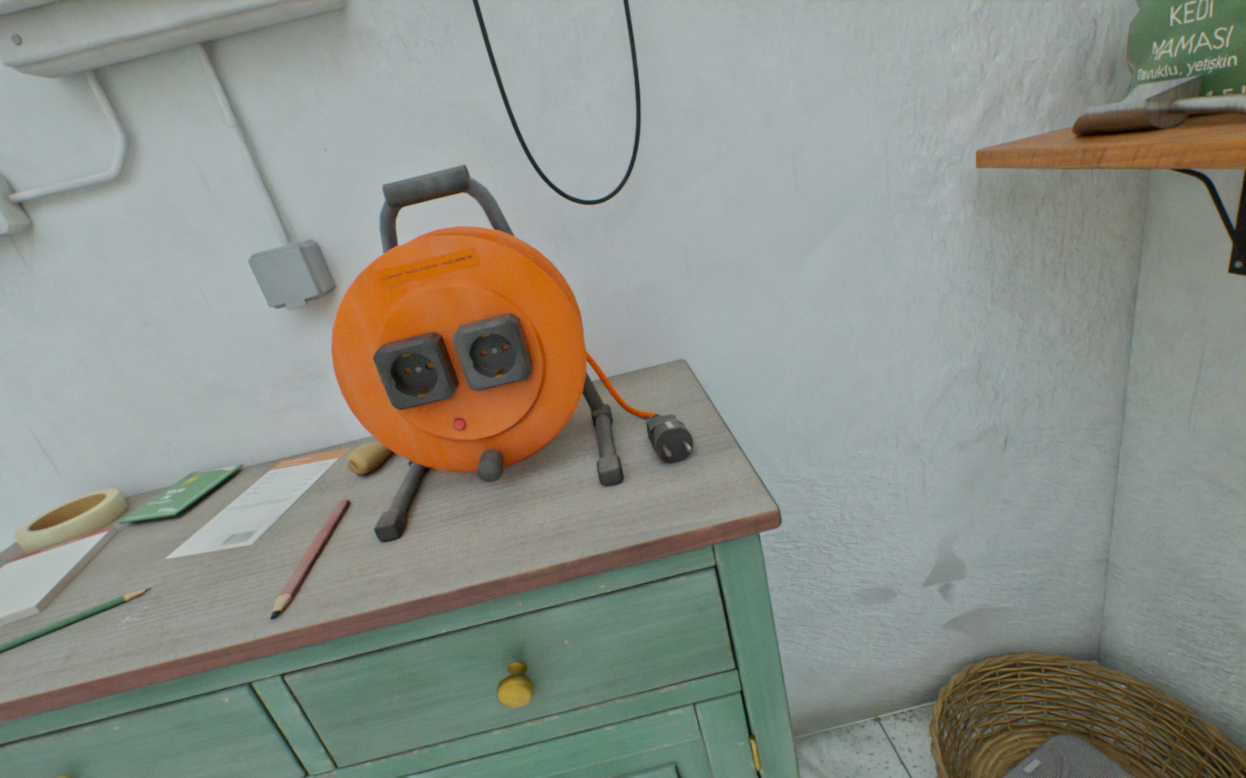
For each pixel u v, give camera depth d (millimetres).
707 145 704
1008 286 807
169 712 482
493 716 517
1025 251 791
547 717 526
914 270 786
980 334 829
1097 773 897
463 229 549
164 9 556
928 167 739
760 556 480
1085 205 776
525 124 679
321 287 683
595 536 462
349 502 611
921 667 1058
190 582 539
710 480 498
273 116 653
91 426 759
